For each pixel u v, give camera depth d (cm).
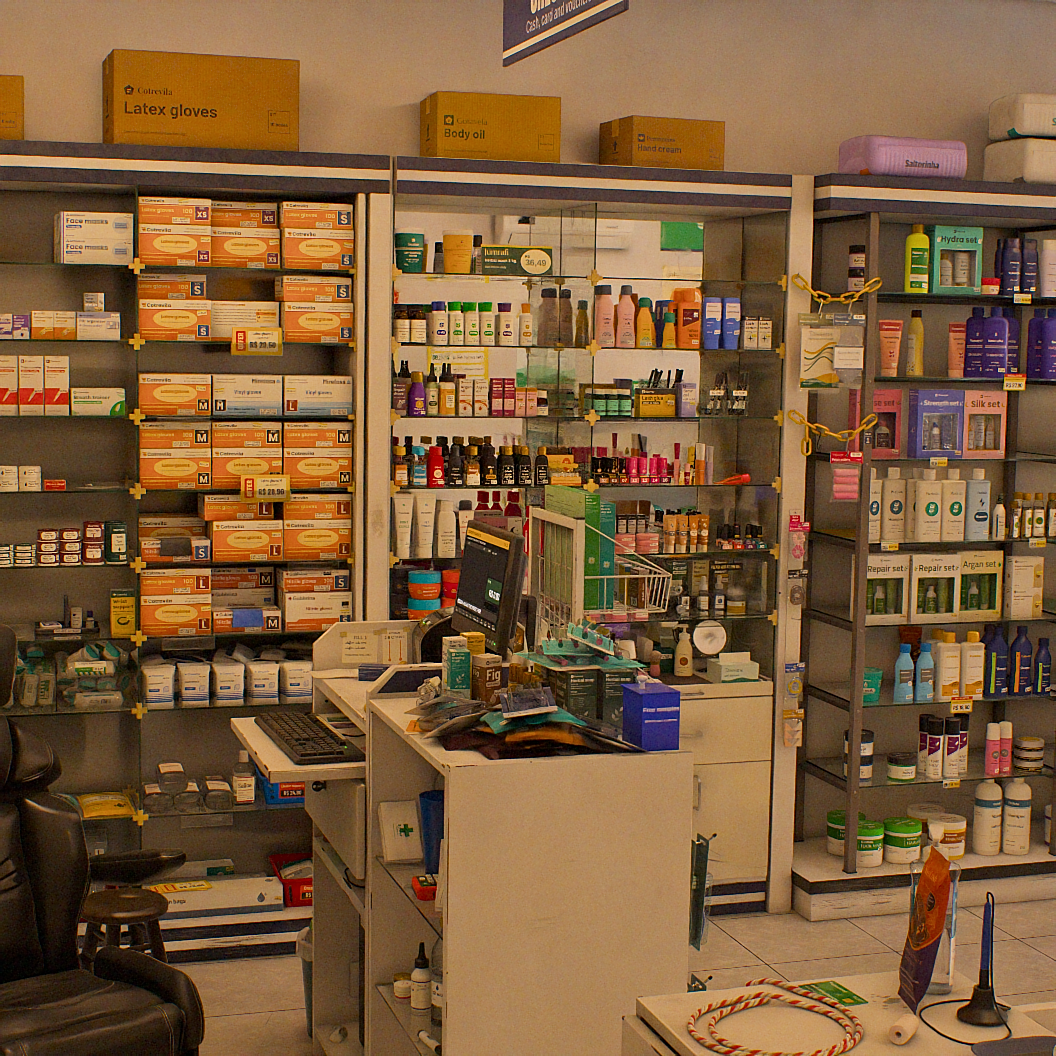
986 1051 211.0
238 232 498.5
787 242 540.6
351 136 531.5
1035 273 562.6
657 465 541.8
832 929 546.1
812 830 599.7
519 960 321.6
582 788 321.7
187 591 500.0
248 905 514.0
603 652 352.6
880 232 584.4
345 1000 443.6
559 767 320.0
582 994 325.9
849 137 579.0
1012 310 572.9
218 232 496.9
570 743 326.0
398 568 531.2
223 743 537.0
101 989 370.1
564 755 325.8
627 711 335.7
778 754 555.7
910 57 582.5
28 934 392.3
